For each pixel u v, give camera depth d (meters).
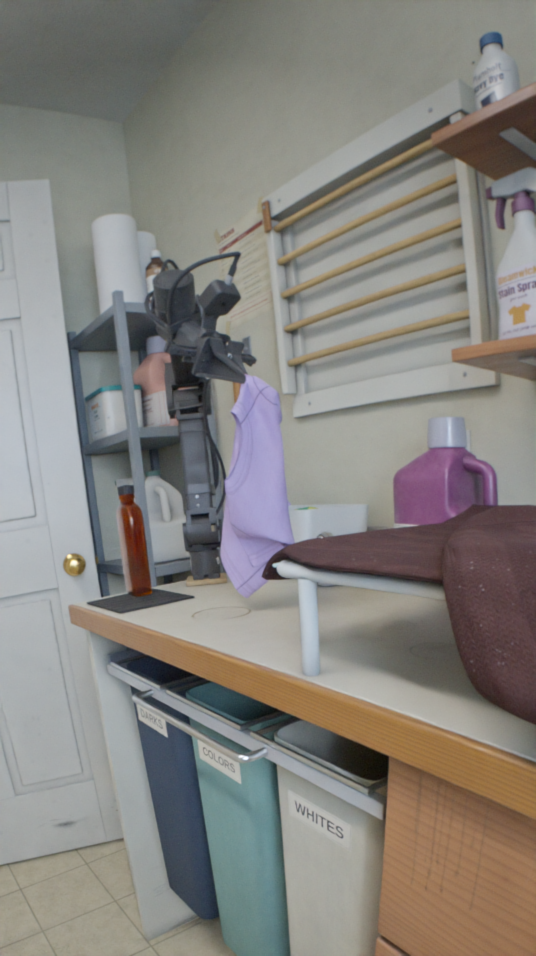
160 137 1.273
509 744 0.386
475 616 0.341
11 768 1.709
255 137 1.016
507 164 0.568
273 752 0.716
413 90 0.697
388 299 0.925
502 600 0.326
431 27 0.617
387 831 0.536
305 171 0.902
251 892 0.949
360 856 0.662
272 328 1.214
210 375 0.745
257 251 1.156
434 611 0.778
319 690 0.529
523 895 0.410
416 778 0.485
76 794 1.791
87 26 0.953
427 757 0.434
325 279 0.989
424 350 0.908
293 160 0.965
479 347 0.618
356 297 0.982
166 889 1.423
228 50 0.958
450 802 0.457
